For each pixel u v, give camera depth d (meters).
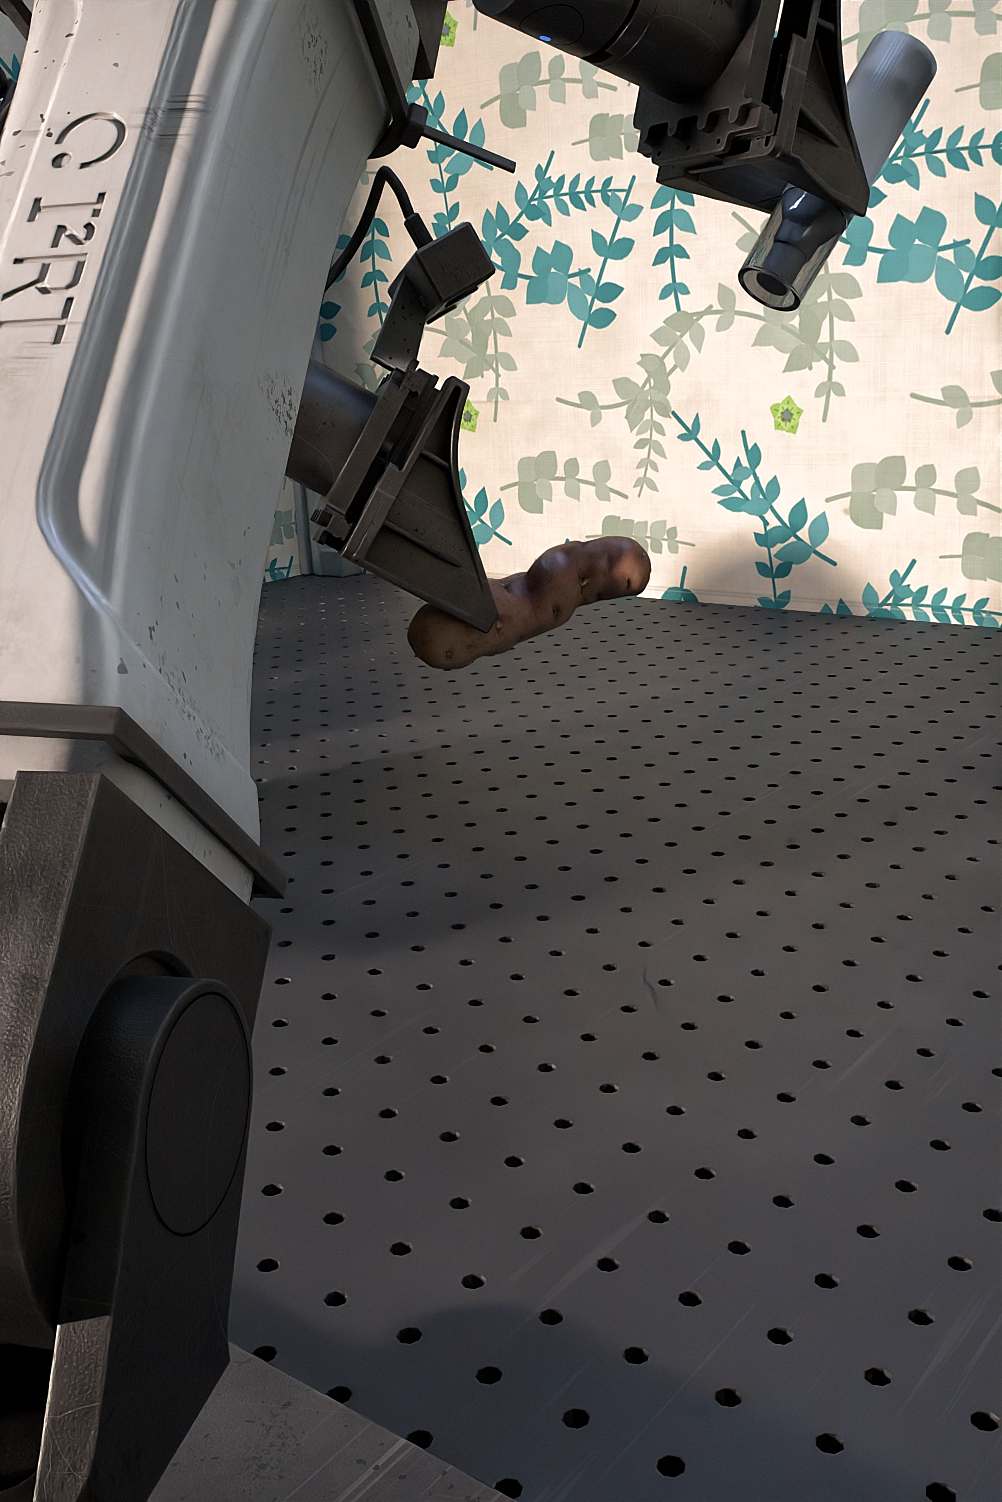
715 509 1.209
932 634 1.077
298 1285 0.380
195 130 0.239
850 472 1.128
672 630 1.137
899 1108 0.449
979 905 0.595
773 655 1.038
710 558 1.224
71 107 0.244
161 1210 0.183
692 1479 0.311
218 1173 0.199
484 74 1.239
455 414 0.689
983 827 0.682
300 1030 0.519
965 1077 0.464
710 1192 0.411
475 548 0.718
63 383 0.217
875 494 1.121
